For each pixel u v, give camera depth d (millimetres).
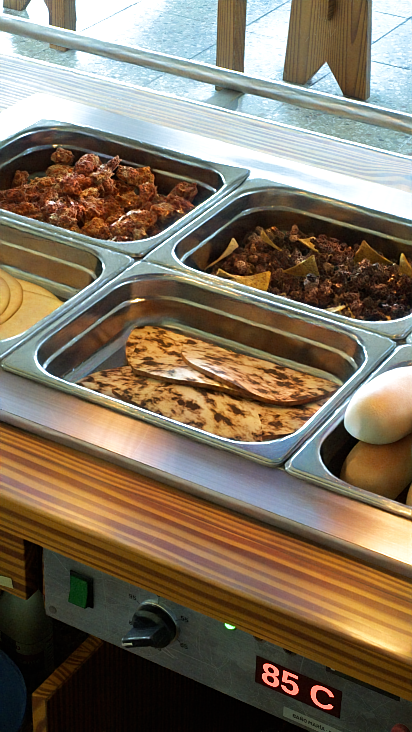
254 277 1823
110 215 1979
